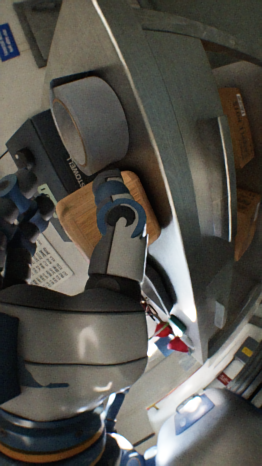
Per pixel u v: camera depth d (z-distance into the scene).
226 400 0.228
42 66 0.443
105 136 0.141
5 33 0.297
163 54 0.134
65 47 0.132
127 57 0.098
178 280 0.275
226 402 0.219
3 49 0.328
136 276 0.075
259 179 0.656
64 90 0.116
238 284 1.126
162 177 0.155
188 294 0.272
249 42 0.384
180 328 0.440
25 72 0.425
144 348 0.056
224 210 0.236
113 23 0.079
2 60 0.349
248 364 0.351
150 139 0.136
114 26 0.081
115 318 0.054
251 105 0.486
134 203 0.091
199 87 0.173
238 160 0.551
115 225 0.083
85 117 0.123
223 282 0.398
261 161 0.599
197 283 0.254
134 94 0.115
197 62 0.159
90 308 0.054
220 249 0.319
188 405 0.325
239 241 0.733
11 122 0.477
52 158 0.240
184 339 0.516
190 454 0.127
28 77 0.440
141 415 1.267
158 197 0.181
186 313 0.354
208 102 0.189
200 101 0.181
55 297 0.062
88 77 0.133
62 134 0.195
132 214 0.086
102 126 0.134
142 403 1.416
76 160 0.200
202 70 0.167
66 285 0.808
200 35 0.156
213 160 0.204
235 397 0.230
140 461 0.216
